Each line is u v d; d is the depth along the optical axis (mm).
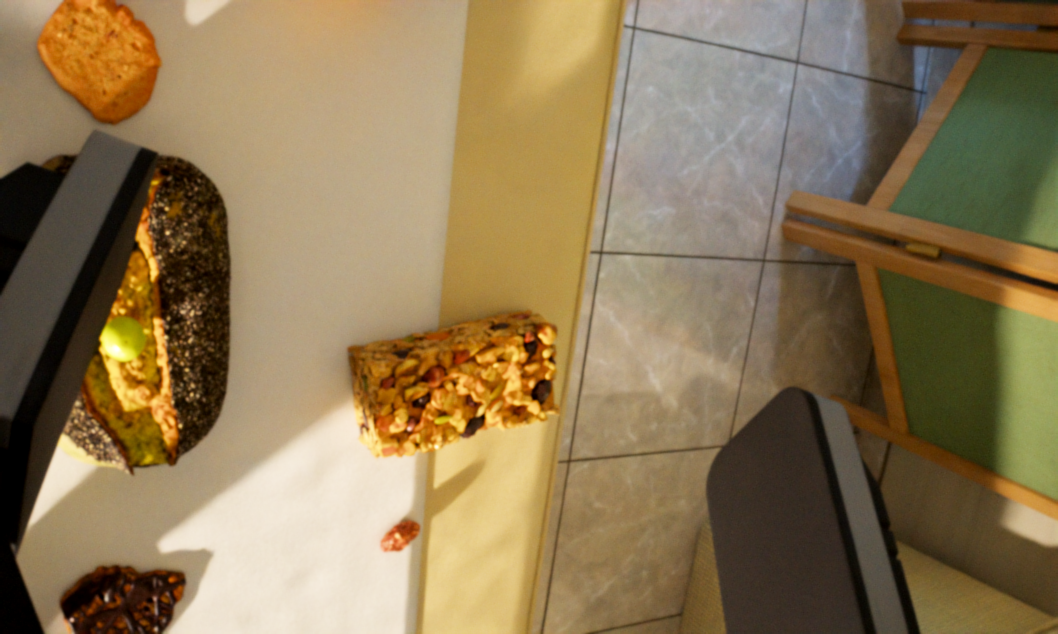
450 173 529
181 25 439
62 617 477
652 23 1385
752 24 1476
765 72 1513
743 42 1476
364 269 518
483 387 531
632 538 1620
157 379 427
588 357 1477
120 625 489
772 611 107
